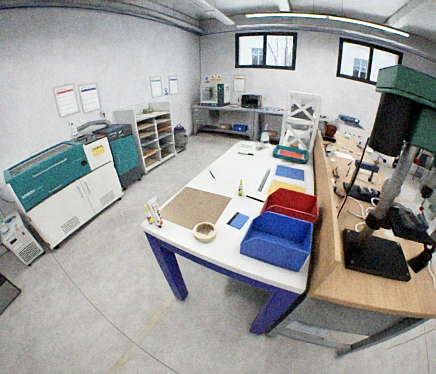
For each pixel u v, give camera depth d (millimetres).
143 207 2284
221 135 5039
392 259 509
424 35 1384
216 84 3940
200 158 3620
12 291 913
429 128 256
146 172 3038
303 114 1577
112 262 1529
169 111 3161
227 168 1256
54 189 1414
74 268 1401
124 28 2119
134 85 2844
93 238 1773
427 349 505
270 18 2983
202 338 1008
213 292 1333
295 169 1244
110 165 2075
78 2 1117
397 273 451
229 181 1104
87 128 2309
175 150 4015
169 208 884
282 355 868
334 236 453
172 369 802
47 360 614
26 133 1462
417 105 268
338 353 792
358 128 2879
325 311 637
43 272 1277
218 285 1389
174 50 3373
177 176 2991
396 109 294
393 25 1525
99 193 2011
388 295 415
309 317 721
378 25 1424
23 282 1107
